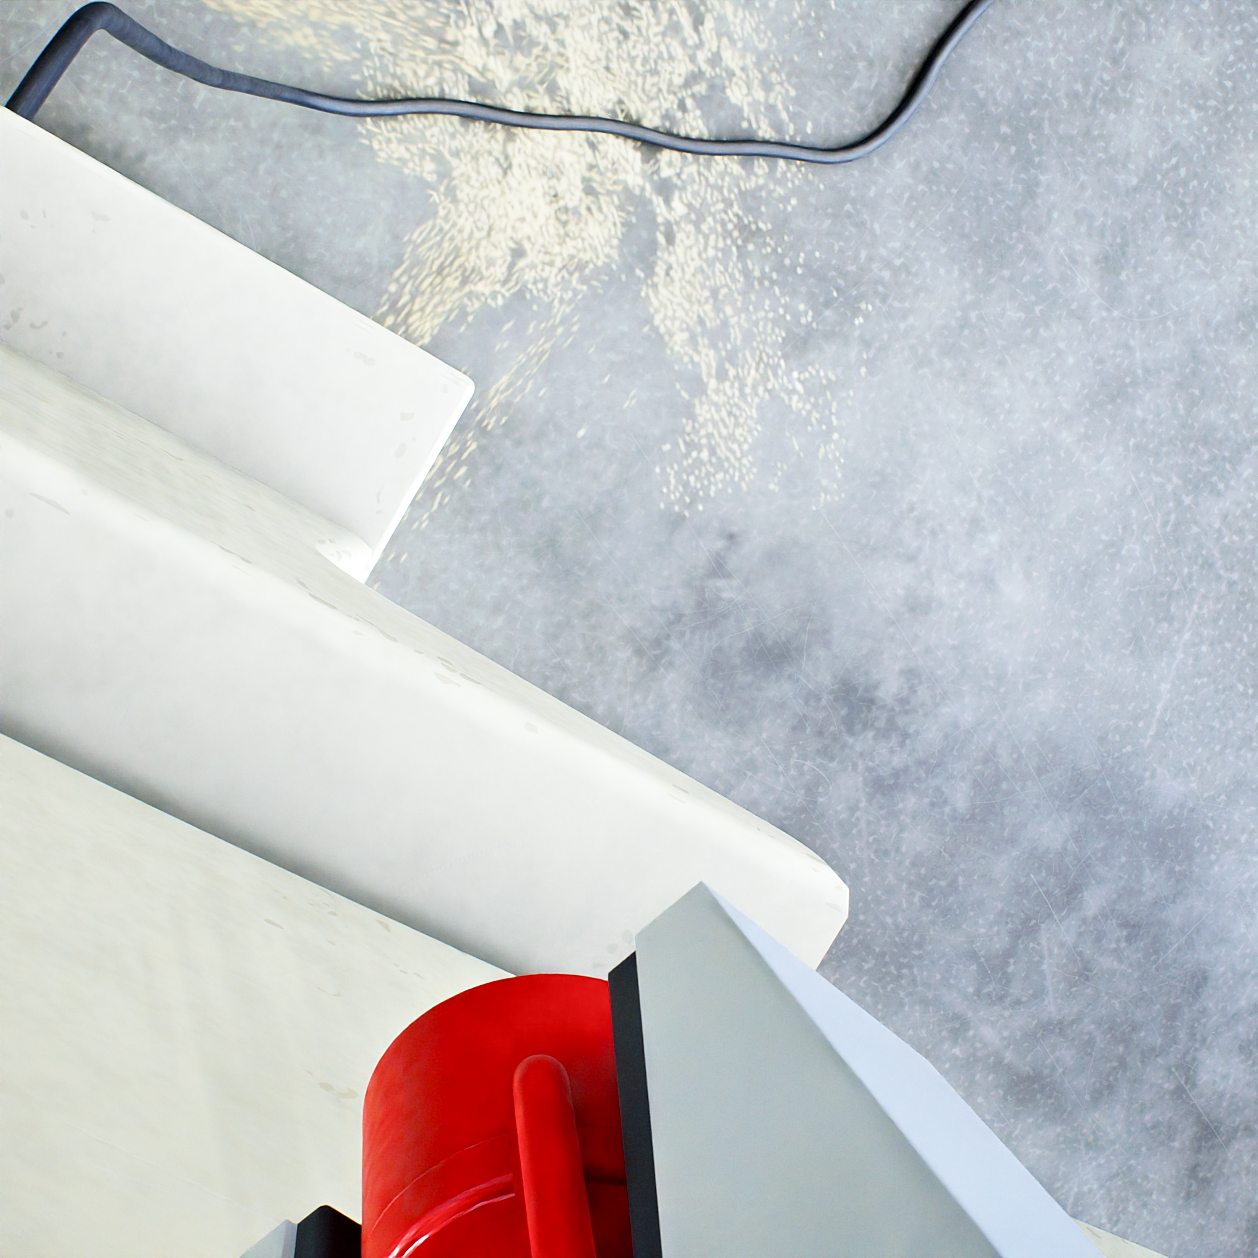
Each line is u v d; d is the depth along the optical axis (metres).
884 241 1.117
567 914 0.308
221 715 0.283
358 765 0.291
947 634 1.191
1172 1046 1.329
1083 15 1.123
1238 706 1.277
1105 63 1.135
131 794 0.281
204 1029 0.193
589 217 1.058
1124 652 1.237
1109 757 1.252
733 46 1.061
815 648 1.165
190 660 0.279
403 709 0.291
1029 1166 1.314
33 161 0.396
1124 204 1.161
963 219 1.129
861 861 1.210
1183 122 1.161
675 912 0.065
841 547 1.154
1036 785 1.239
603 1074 0.066
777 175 1.087
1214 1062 1.346
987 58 1.110
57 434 0.299
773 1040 0.055
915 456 1.156
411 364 0.433
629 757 0.316
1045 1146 1.314
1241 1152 1.377
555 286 1.062
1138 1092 1.330
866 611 1.170
